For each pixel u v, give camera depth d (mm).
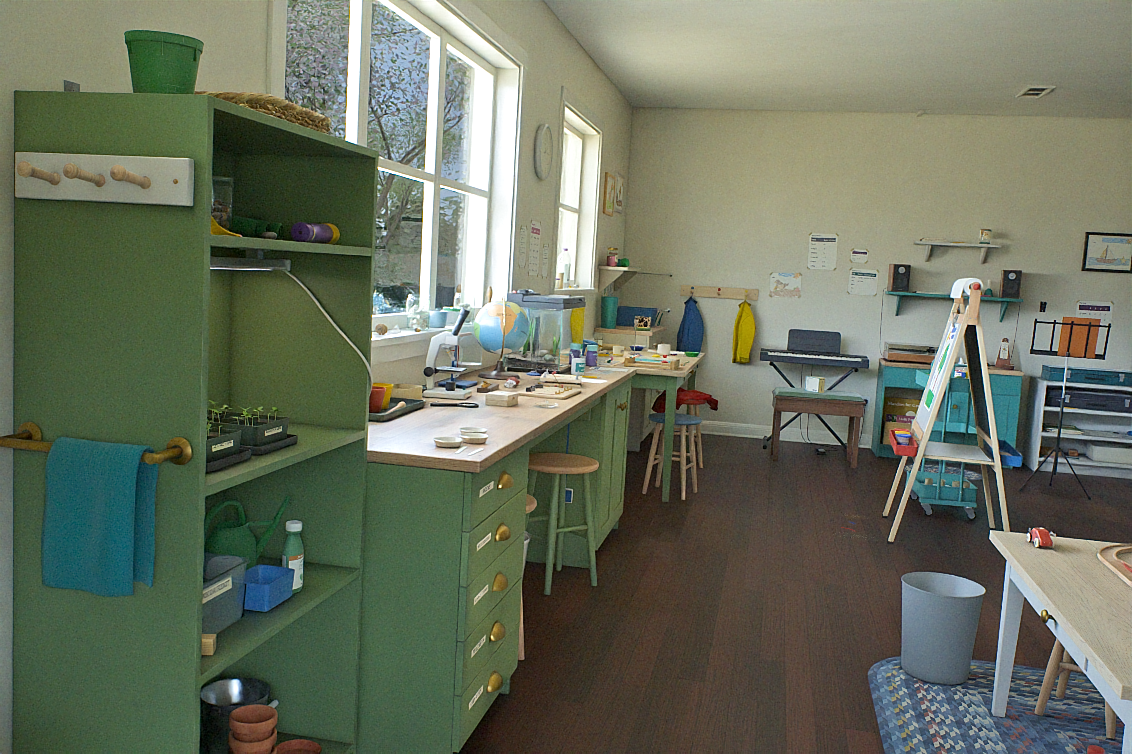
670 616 3724
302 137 1949
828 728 2859
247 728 2106
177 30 2100
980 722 2947
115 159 1621
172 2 2076
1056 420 7606
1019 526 5513
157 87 1729
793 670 3273
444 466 2366
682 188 8061
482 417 3021
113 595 1604
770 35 5496
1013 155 7529
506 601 2774
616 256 7113
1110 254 7433
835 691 3123
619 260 7304
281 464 1939
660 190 8099
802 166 7853
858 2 4762
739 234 7999
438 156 4040
